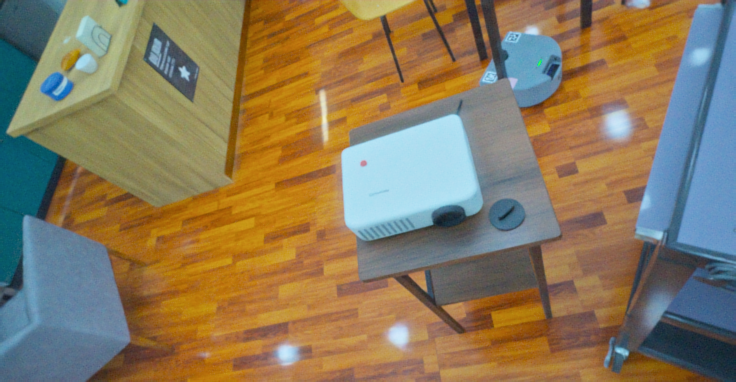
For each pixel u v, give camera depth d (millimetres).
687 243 646
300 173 2483
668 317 927
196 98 2541
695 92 837
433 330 1783
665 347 1296
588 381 1494
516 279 1308
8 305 2184
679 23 1985
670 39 1966
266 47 3211
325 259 2149
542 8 2346
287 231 2325
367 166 999
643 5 2105
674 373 1413
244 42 3309
